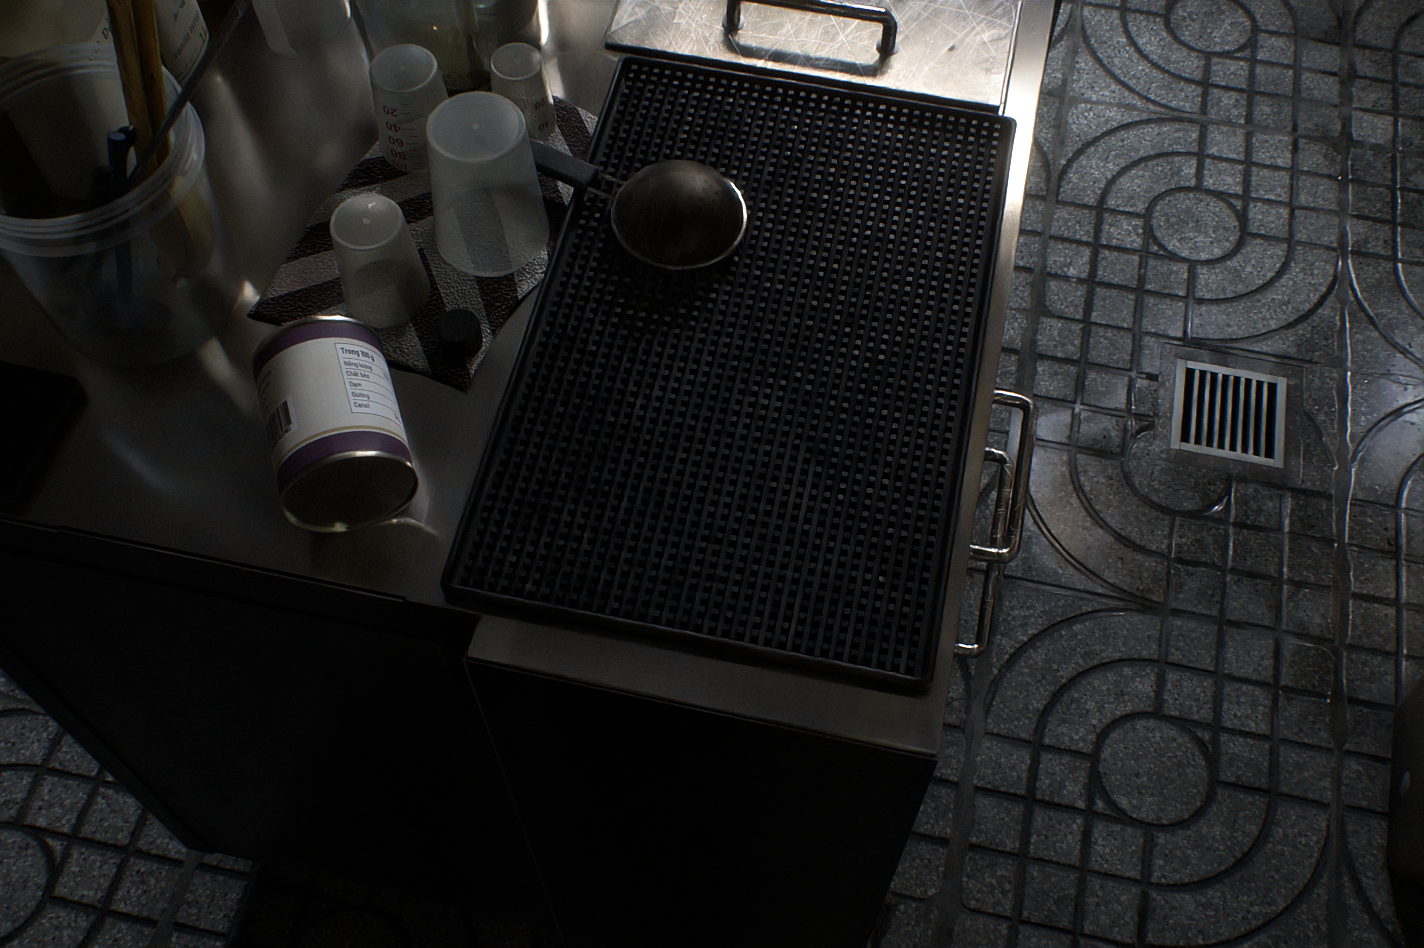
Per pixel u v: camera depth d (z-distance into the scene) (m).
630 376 0.903
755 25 1.054
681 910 1.183
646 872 1.109
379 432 0.810
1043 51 1.048
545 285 0.927
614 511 0.855
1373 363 1.938
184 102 0.798
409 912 1.577
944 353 0.910
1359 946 1.565
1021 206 0.978
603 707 0.832
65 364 0.910
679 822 0.984
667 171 0.971
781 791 0.887
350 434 0.800
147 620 0.955
